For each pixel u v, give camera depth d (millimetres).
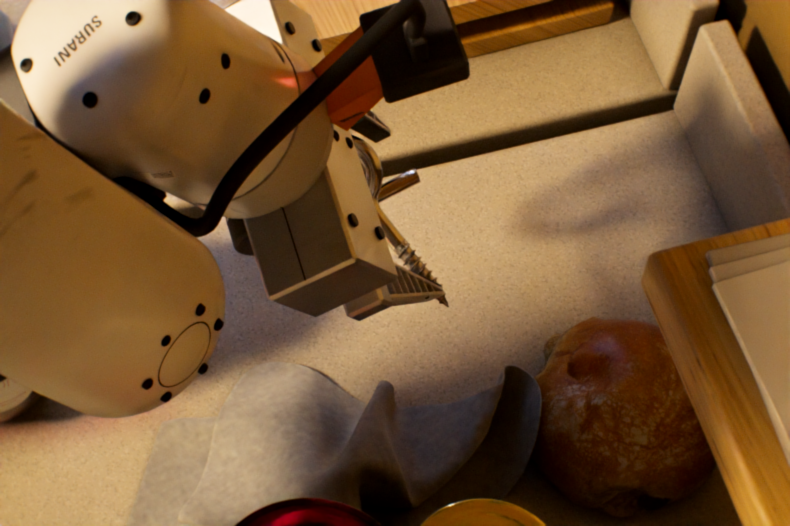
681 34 1128
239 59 782
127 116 741
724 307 611
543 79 1171
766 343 606
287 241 867
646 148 1154
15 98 757
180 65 744
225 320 1081
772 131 1068
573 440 1009
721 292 613
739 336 607
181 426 1042
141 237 696
